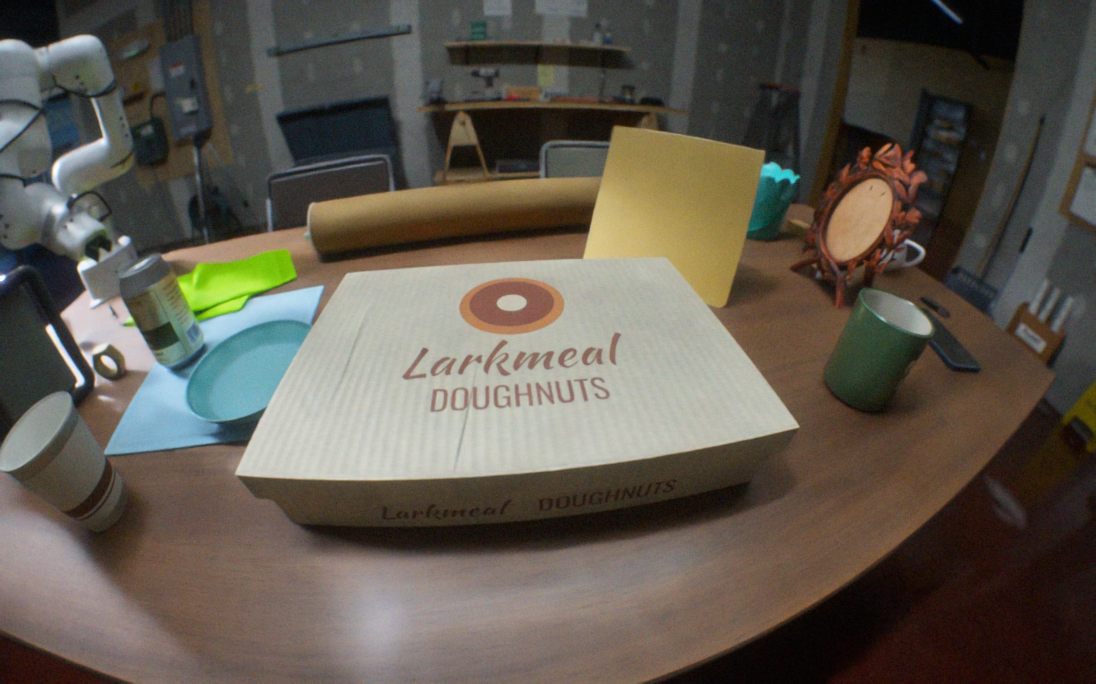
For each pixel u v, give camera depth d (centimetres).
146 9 146.3
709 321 29.4
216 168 249.6
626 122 311.1
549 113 299.8
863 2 495.2
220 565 16.6
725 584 18.5
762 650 62.1
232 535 18.5
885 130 559.6
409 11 227.4
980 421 26.7
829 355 36.7
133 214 238.4
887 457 25.0
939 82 409.1
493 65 267.3
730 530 21.5
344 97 253.1
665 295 32.6
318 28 215.4
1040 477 78.9
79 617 9.1
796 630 64.4
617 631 16.7
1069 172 87.1
